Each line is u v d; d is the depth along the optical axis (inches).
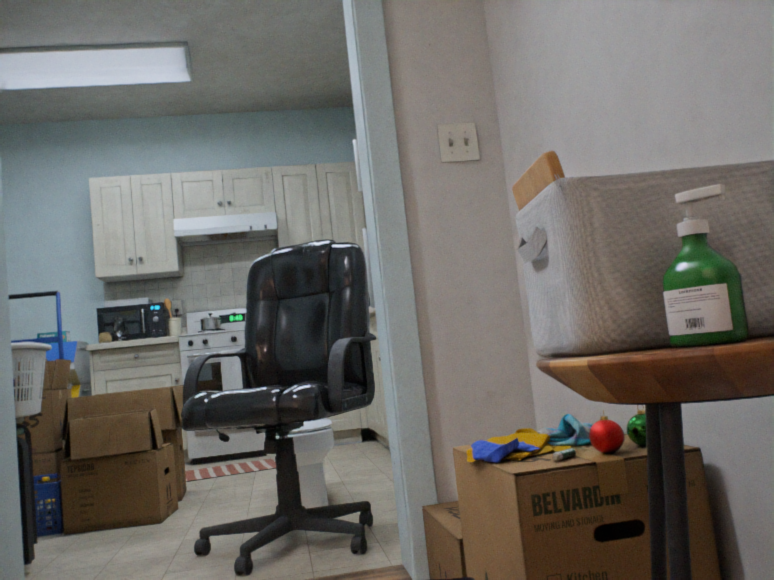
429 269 79.84
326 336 105.37
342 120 239.32
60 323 154.81
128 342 197.16
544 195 34.63
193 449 195.96
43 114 218.22
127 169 226.96
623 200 32.58
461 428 78.39
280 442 96.81
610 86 56.48
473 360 79.44
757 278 32.51
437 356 78.88
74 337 218.97
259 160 233.62
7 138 222.51
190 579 85.29
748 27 40.37
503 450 49.13
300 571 83.77
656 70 49.90
